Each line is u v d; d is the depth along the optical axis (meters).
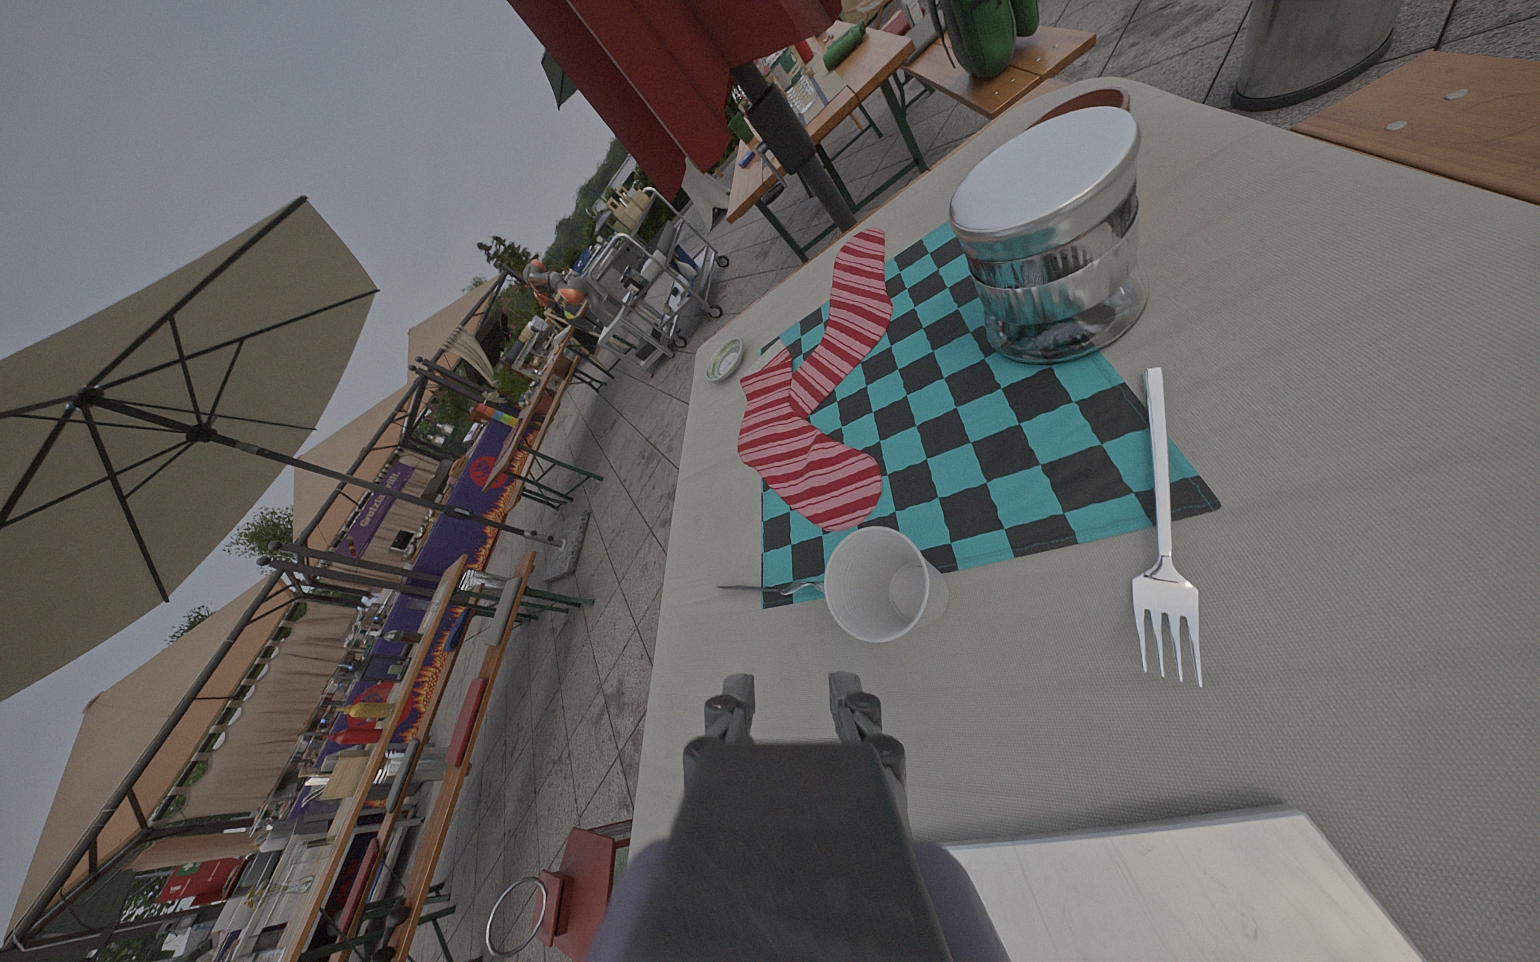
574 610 2.401
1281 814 0.119
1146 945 0.125
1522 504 0.114
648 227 7.343
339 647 5.334
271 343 2.024
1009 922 0.152
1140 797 0.152
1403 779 0.111
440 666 4.327
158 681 2.990
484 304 7.569
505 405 6.421
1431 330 0.143
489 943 0.382
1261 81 0.817
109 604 1.581
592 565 2.502
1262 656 0.145
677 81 0.520
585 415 4.656
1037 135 0.207
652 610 1.782
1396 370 0.147
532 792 1.807
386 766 2.475
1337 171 0.188
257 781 4.226
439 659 4.347
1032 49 0.927
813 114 1.077
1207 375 0.201
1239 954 0.111
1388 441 0.143
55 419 1.119
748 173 1.296
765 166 1.173
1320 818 0.118
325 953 1.440
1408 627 0.123
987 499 0.264
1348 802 0.116
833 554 0.240
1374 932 0.097
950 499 0.284
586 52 0.576
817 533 0.360
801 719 0.285
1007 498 0.254
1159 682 0.164
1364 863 0.109
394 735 3.761
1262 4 0.732
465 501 5.364
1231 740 0.141
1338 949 0.099
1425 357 0.142
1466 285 0.140
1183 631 0.166
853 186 2.349
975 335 0.332
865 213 2.076
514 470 6.132
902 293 0.427
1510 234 0.136
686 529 0.505
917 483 0.310
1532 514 0.112
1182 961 0.118
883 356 0.404
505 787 2.027
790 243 1.453
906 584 0.274
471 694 1.691
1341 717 0.125
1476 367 0.131
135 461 1.636
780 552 0.382
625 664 1.739
